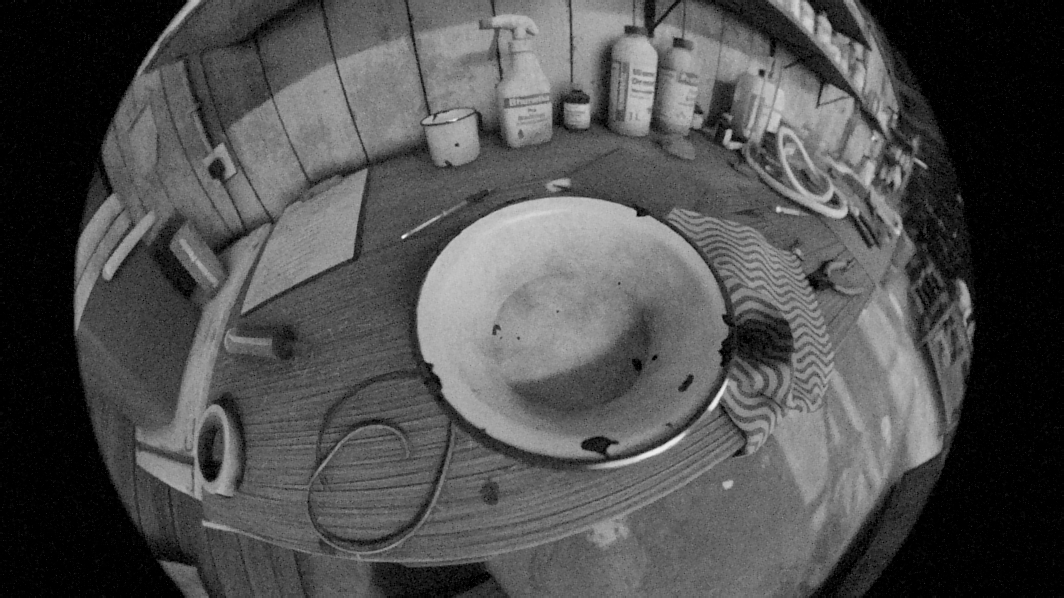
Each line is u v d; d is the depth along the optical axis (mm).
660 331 187
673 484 133
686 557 564
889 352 740
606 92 475
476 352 178
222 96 186
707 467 135
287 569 413
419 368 131
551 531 125
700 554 556
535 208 217
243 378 190
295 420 168
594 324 207
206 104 168
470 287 200
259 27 127
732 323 133
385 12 242
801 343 174
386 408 178
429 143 375
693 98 404
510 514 133
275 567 365
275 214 447
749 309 157
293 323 232
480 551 118
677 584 498
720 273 170
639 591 515
